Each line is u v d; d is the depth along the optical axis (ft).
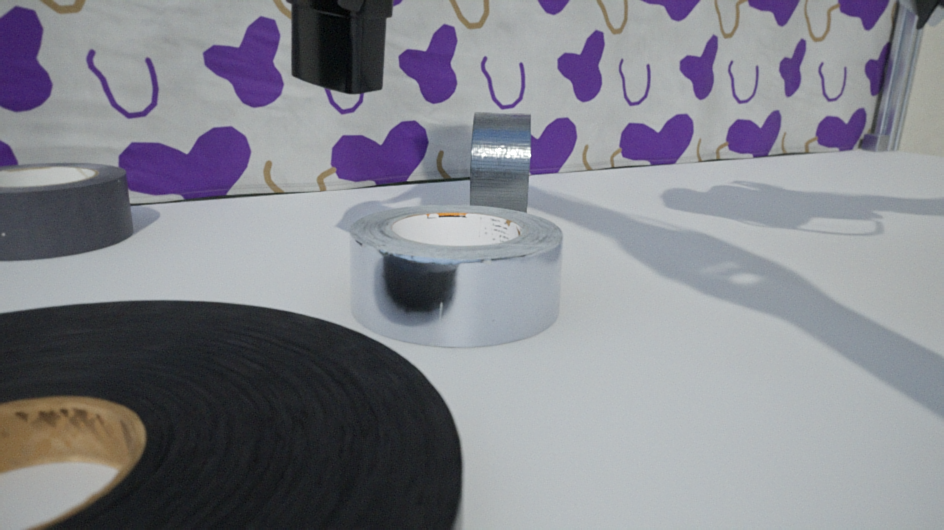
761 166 3.154
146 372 0.901
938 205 2.438
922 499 0.824
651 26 2.920
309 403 0.835
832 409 1.026
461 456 0.736
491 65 2.620
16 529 0.734
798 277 1.620
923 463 0.897
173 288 1.441
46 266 1.554
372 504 0.656
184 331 1.030
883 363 1.183
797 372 1.141
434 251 1.188
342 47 1.227
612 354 1.189
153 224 1.919
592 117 2.875
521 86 2.680
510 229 1.411
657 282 1.559
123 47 2.018
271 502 0.656
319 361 0.944
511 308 1.203
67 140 2.047
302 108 2.298
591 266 1.659
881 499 0.822
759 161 3.294
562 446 0.912
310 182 2.375
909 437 0.957
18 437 0.819
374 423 0.799
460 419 0.971
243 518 0.633
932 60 4.313
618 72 2.902
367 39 1.237
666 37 2.961
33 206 1.561
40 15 1.930
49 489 0.799
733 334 1.286
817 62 3.497
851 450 0.922
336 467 0.712
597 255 1.748
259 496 0.664
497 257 1.168
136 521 0.626
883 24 3.610
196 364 0.927
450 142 2.643
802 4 3.328
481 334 1.195
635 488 0.830
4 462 0.821
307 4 1.219
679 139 3.133
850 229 2.073
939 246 1.916
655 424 0.972
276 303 1.375
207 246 1.733
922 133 4.479
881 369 1.160
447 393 1.041
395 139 2.529
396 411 0.822
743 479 0.853
